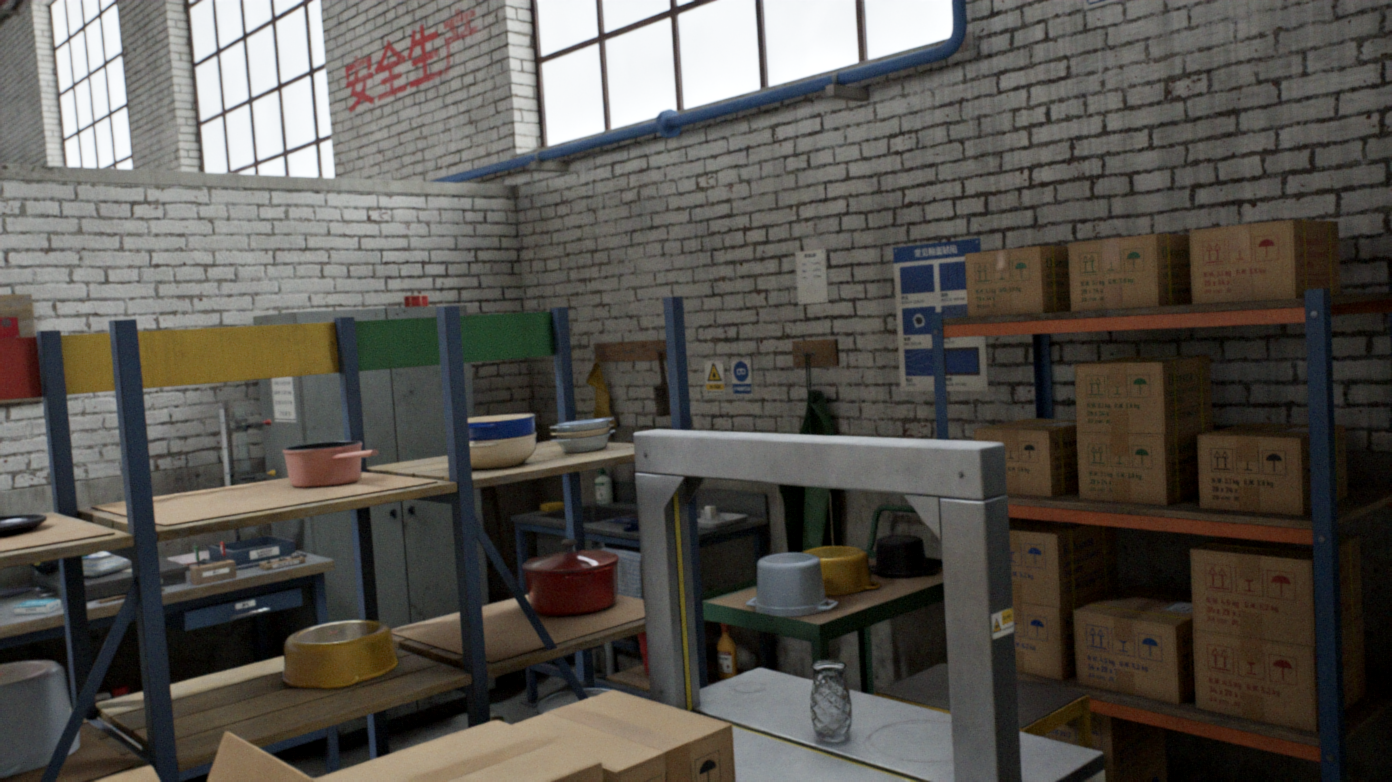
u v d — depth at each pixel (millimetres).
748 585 3752
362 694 2283
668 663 2380
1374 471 3012
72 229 4388
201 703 2295
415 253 5373
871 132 4109
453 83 6085
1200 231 2771
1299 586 2656
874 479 1939
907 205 4023
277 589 4227
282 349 2603
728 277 4703
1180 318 2762
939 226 3933
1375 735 3067
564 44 5642
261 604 4167
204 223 4720
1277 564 2686
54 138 11772
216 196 4753
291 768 1374
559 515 5167
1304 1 3041
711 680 4622
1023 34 3641
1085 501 3019
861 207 4171
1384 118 2929
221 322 4766
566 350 3108
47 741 1996
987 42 3737
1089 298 2994
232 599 4116
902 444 1893
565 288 5522
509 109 5732
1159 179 3363
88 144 11277
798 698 2428
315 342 2656
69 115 11643
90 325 4429
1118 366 2952
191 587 3994
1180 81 3294
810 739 2189
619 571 4442
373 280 5228
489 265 5648
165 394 4616
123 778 1551
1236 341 3243
